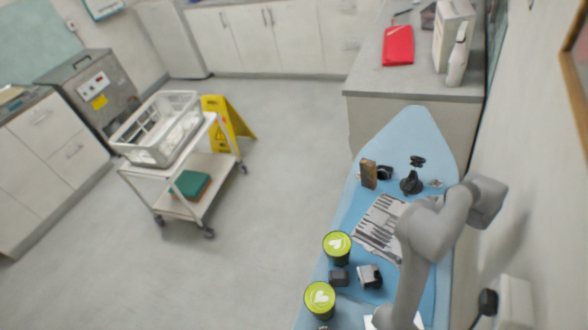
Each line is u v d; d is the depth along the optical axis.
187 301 1.914
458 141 1.496
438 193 1.047
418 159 1.060
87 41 3.243
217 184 2.301
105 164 3.043
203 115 2.143
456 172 1.093
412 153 1.200
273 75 3.599
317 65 3.191
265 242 2.093
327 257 0.976
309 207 2.218
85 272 2.244
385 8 2.137
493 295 0.537
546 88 0.585
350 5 2.638
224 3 3.105
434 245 0.434
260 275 1.931
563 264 0.414
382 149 1.250
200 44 3.616
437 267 0.880
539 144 0.575
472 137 1.451
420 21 1.791
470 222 0.656
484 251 0.913
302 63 3.246
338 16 2.745
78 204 2.803
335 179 2.348
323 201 2.228
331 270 0.876
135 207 2.611
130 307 1.970
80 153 2.749
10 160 2.305
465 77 1.410
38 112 2.422
